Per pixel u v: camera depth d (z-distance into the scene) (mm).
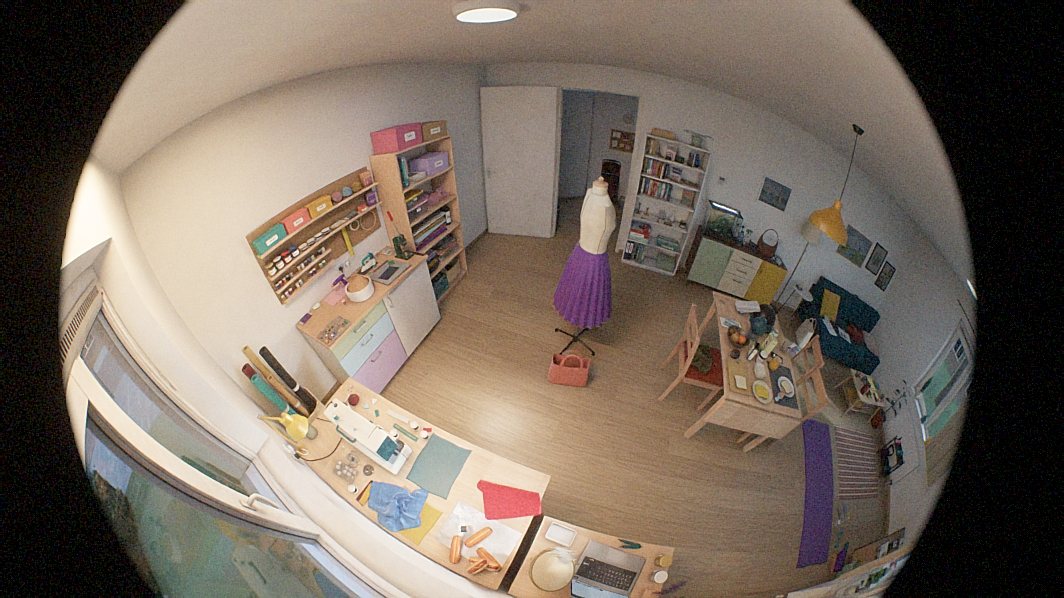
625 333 2909
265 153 1120
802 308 2880
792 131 1698
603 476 1872
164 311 556
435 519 1074
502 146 3410
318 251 1821
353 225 2104
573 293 2148
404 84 1912
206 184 799
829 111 565
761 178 2343
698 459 1869
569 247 4138
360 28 634
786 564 904
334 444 1303
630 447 2025
